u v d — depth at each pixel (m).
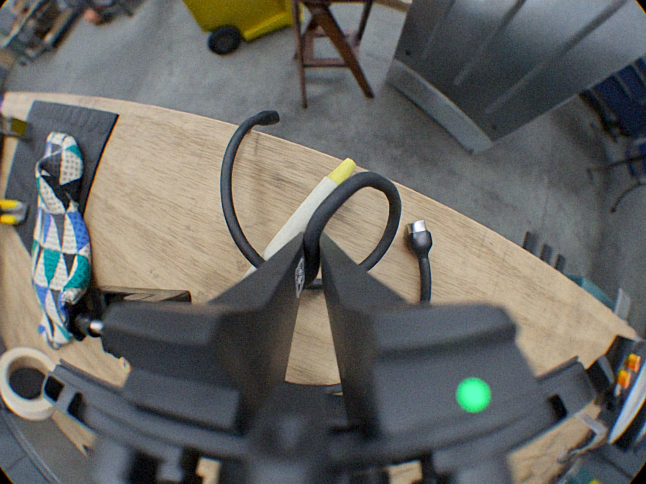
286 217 0.149
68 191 0.142
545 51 0.318
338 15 1.041
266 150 0.150
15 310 0.175
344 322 0.057
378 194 0.147
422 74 0.805
